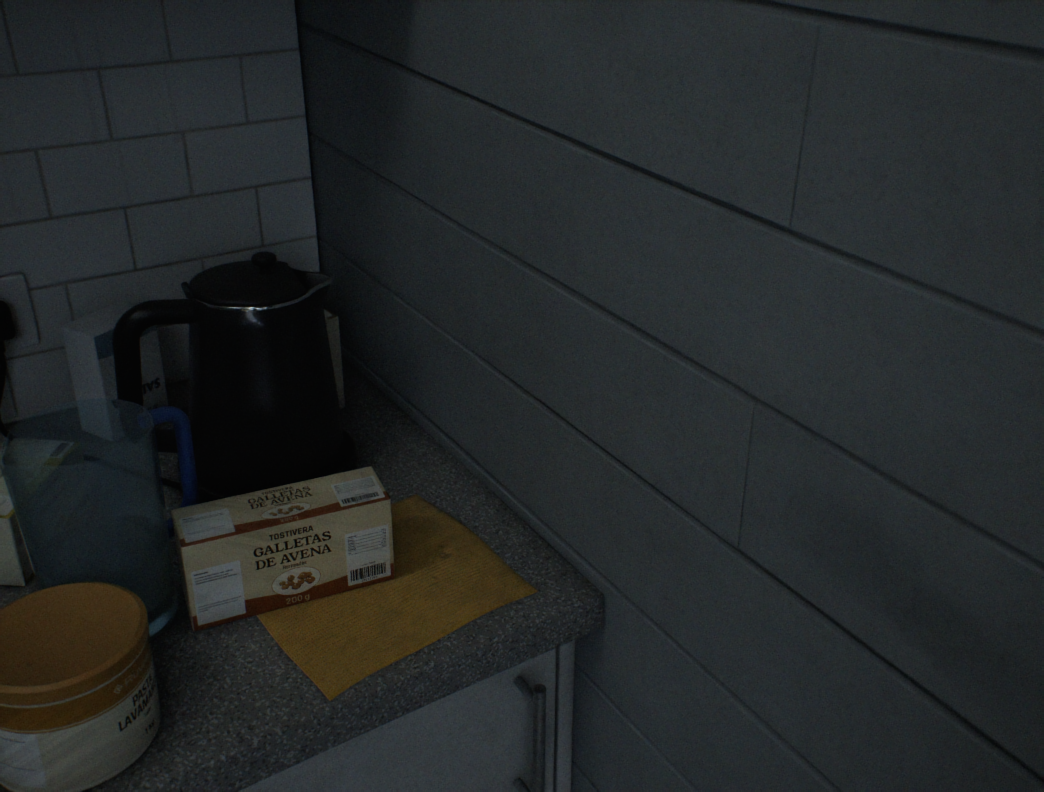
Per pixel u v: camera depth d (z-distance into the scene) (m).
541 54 0.921
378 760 1.033
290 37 1.315
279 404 1.114
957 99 0.610
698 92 0.774
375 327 1.361
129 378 1.108
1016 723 0.685
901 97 0.638
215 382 1.107
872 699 0.781
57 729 0.824
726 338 0.811
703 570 0.907
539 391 1.059
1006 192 0.599
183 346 1.397
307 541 1.005
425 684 0.968
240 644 0.989
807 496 0.782
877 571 0.745
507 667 1.015
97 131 1.247
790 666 0.845
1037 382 0.611
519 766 1.145
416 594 1.044
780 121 0.717
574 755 1.189
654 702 1.025
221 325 1.084
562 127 0.921
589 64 0.870
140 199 1.299
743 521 0.848
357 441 1.282
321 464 1.163
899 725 0.766
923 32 0.619
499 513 1.158
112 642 0.847
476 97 1.029
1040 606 0.648
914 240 0.654
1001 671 0.683
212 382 1.109
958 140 0.615
